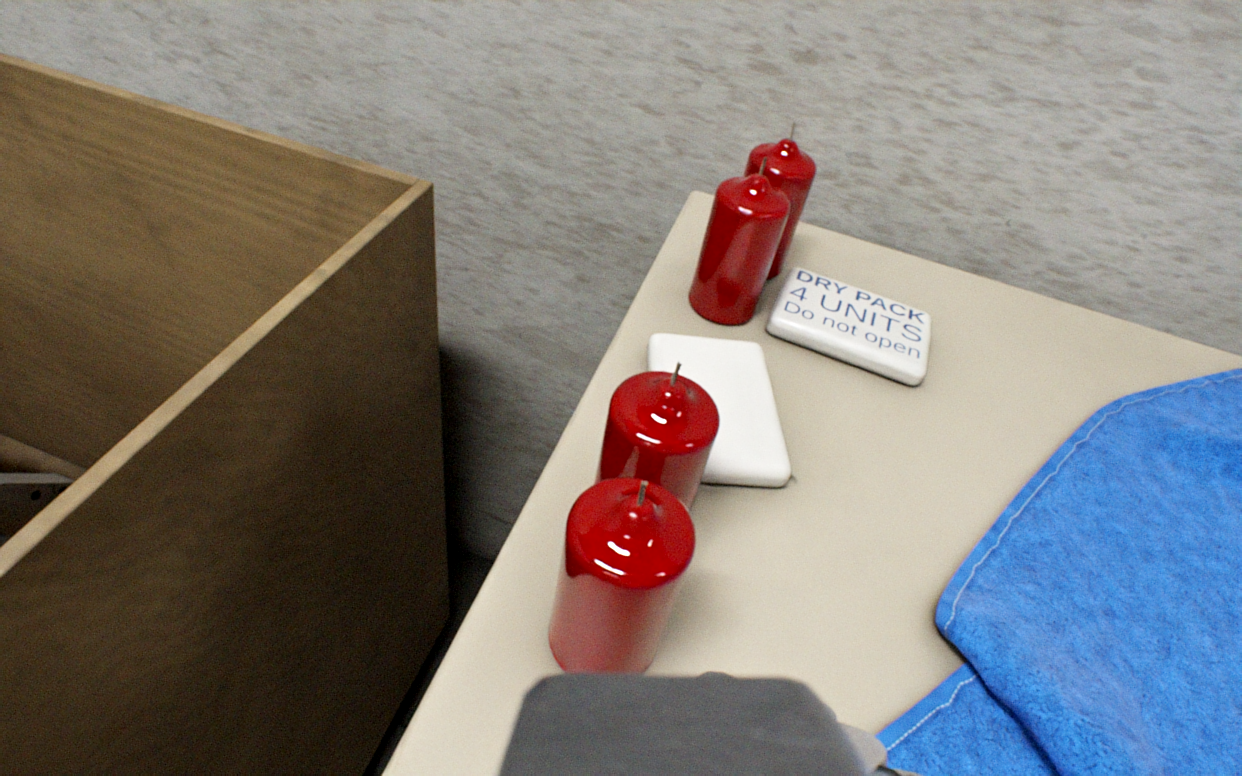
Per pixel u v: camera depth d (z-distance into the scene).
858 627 0.348
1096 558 0.394
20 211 0.753
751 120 0.632
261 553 0.504
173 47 0.769
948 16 0.536
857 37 0.564
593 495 0.269
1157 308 0.625
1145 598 0.380
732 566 0.363
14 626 0.317
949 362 0.510
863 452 0.433
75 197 0.710
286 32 0.715
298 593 0.577
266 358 0.439
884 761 0.081
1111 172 0.568
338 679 0.718
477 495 1.132
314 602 0.611
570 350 0.873
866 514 0.399
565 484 0.384
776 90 0.609
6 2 0.799
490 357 0.924
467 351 0.930
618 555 0.251
